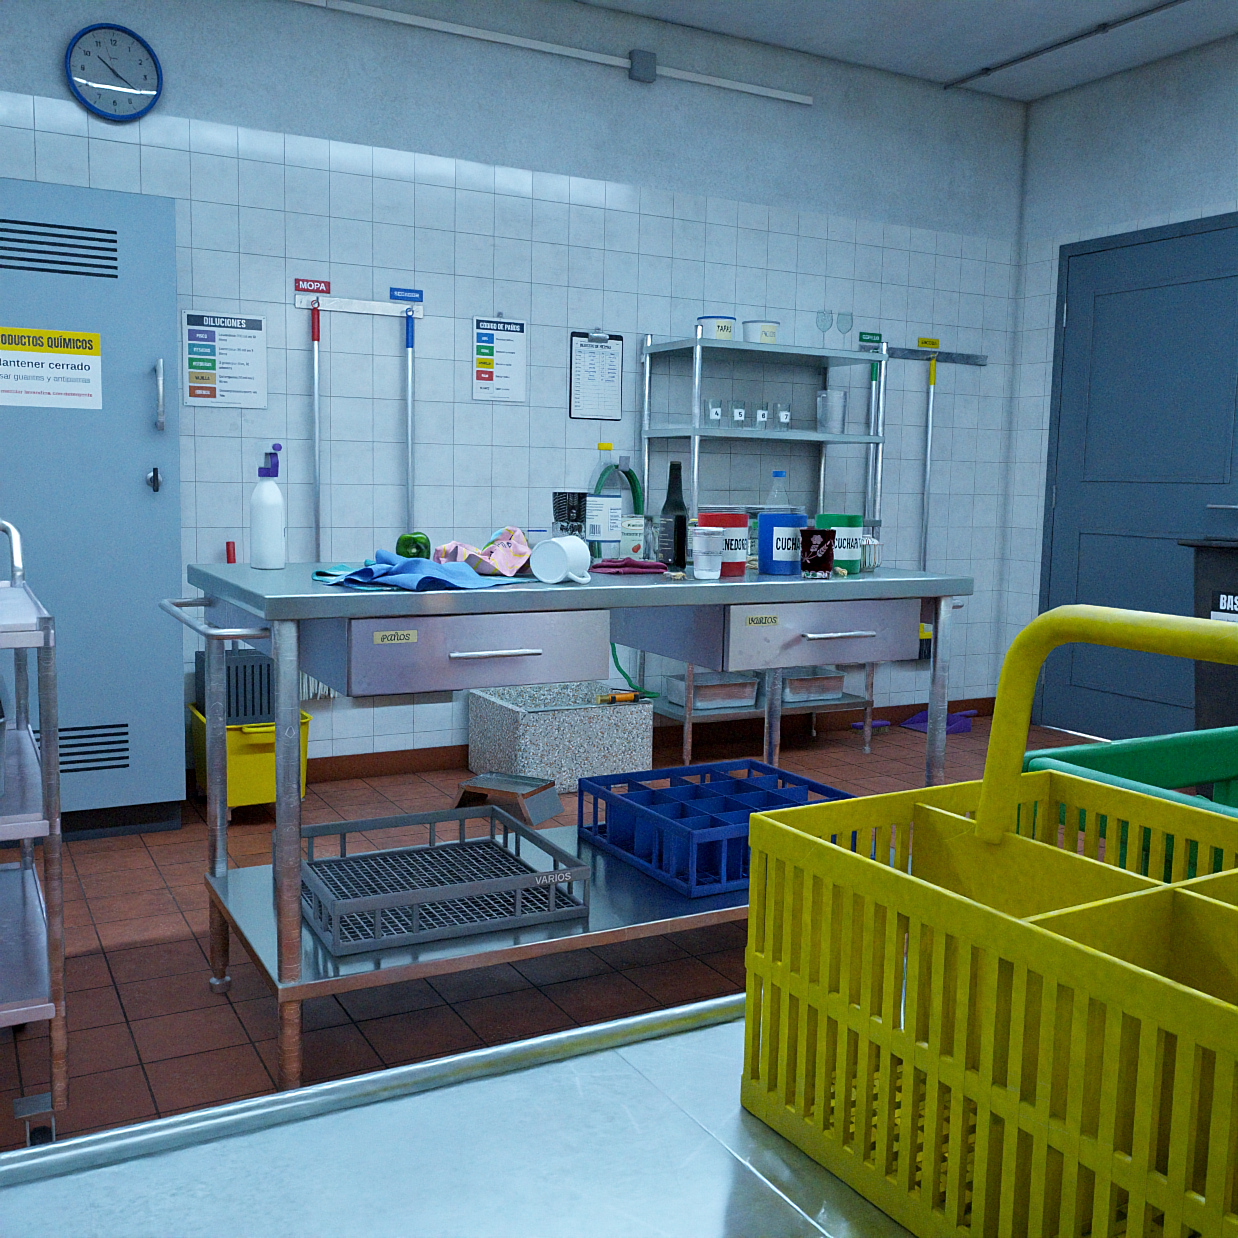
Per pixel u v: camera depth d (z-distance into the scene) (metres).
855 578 2.558
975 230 5.588
